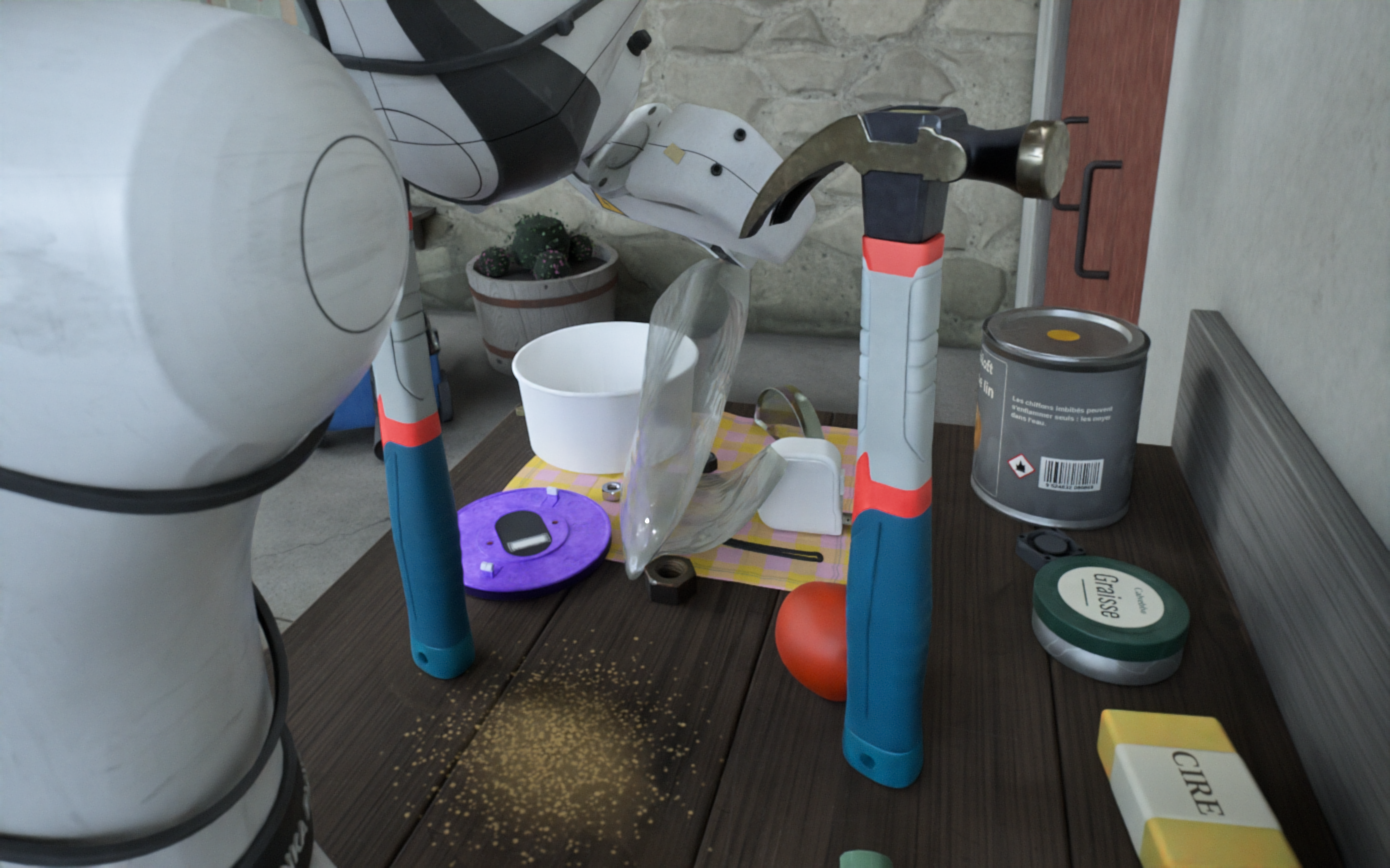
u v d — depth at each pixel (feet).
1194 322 2.310
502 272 10.452
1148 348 2.052
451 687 1.763
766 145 1.459
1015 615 1.869
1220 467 2.019
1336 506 1.492
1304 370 1.753
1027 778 1.494
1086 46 6.362
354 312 0.641
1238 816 1.303
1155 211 3.174
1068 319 2.270
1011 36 9.349
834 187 10.455
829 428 2.676
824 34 9.961
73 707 0.728
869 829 1.421
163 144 0.533
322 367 0.635
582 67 1.061
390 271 0.679
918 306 1.227
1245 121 2.218
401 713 1.705
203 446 0.612
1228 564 1.923
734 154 1.444
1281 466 1.655
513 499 2.341
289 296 0.585
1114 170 4.872
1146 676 1.658
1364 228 1.532
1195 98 2.716
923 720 1.621
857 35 9.849
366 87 1.007
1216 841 1.270
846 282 10.763
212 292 0.550
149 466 0.614
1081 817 1.421
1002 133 1.106
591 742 1.608
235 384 0.583
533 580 2.014
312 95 0.617
